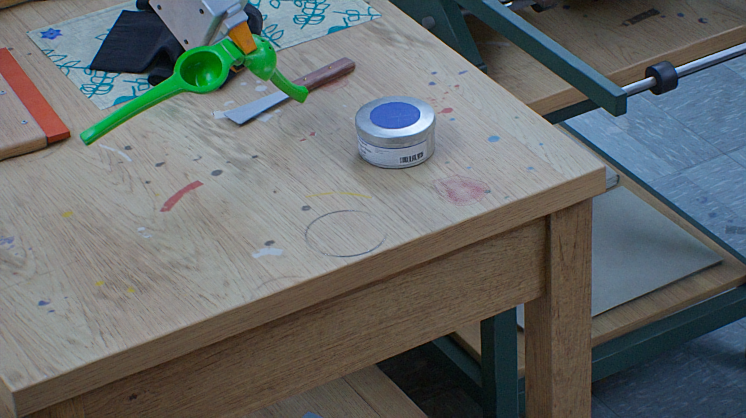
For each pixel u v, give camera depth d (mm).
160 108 2676
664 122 4159
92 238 2450
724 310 3394
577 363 2691
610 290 3395
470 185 2501
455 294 2537
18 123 2625
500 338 3152
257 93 2694
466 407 3482
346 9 2859
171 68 2726
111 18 2870
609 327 3331
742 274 3427
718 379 3510
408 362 3585
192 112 2665
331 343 2471
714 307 3389
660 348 3357
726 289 3420
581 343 2677
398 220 2450
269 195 2504
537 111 2947
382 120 2539
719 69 4311
